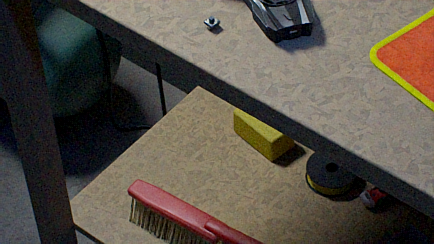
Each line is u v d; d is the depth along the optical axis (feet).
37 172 4.760
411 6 3.499
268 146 5.378
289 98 3.233
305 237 5.137
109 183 5.377
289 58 3.347
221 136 5.575
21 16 4.107
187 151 5.510
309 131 3.163
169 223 5.075
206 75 3.333
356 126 3.153
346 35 3.412
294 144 5.530
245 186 5.351
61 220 5.085
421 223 5.181
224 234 4.879
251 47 3.383
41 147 4.649
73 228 5.214
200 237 4.998
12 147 6.761
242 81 3.284
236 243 4.848
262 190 5.332
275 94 3.245
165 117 5.670
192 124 5.634
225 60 3.346
